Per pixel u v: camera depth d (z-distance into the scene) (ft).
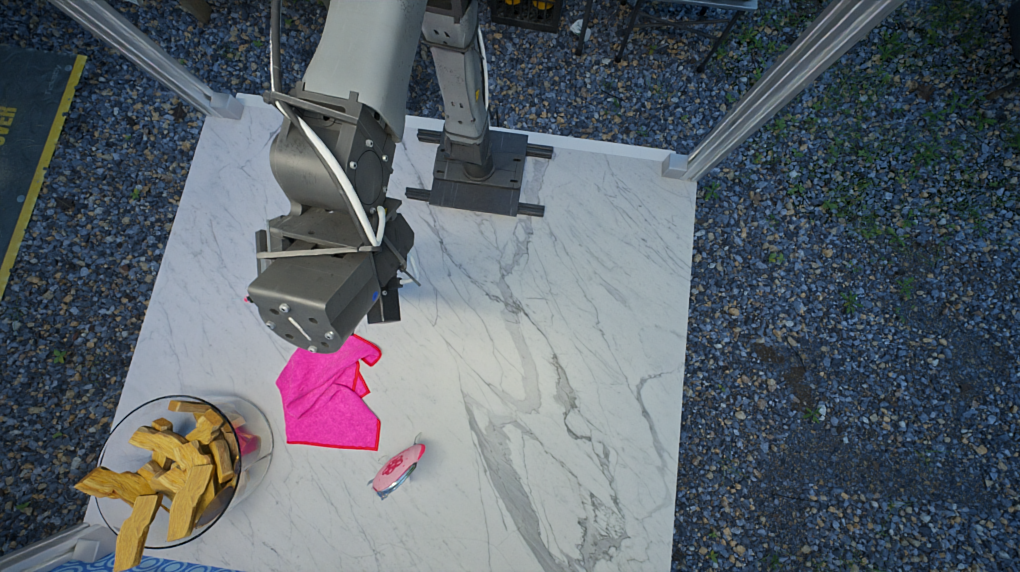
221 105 2.222
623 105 4.929
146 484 1.805
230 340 2.114
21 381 4.331
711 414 4.306
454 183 2.182
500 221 2.236
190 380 2.078
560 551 1.946
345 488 1.991
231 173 2.278
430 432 2.039
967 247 4.665
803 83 1.407
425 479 2.000
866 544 4.099
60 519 4.111
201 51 5.071
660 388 2.083
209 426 1.732
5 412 4.259
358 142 0.700
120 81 4.950
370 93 0.690
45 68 4.961
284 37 5.073
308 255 0.772
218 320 2.132
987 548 4.095
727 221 4.669
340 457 2.016
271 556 1.936
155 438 1.769
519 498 1.987
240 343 2.112
